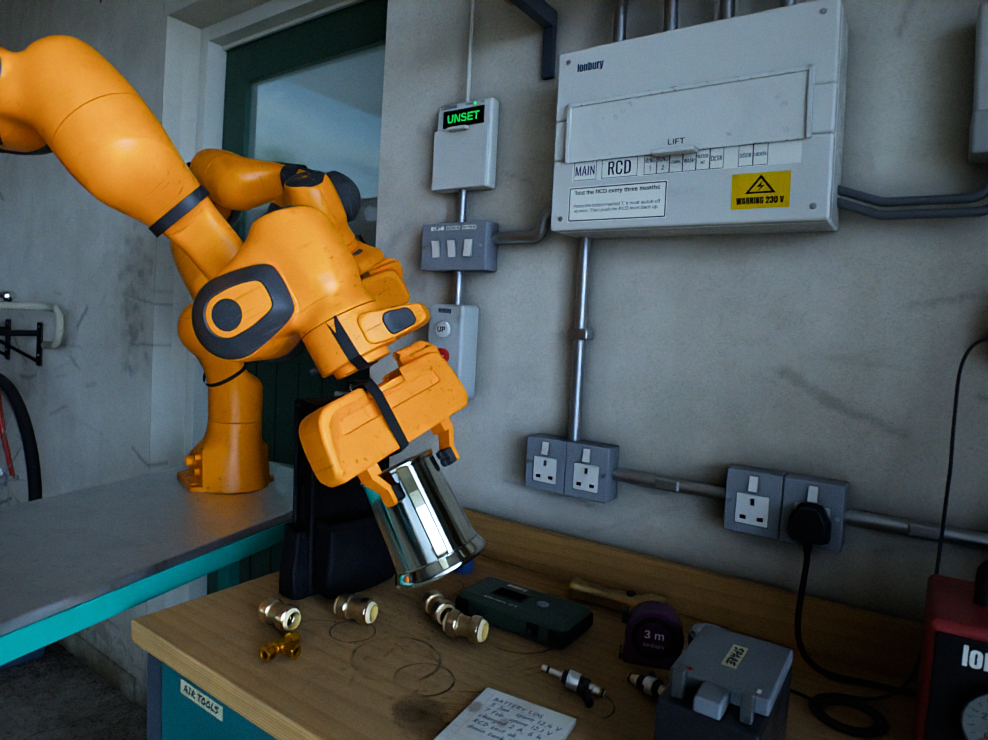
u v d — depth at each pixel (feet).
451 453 2.339
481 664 2.548
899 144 2.645
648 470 3.284
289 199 3.591
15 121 2.252
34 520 3.519
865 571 2.716
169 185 2.302
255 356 2.184
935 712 1.860
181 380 6.401
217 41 6.237
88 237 6.945
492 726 2.118
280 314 2.107
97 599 2.761
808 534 2.646
